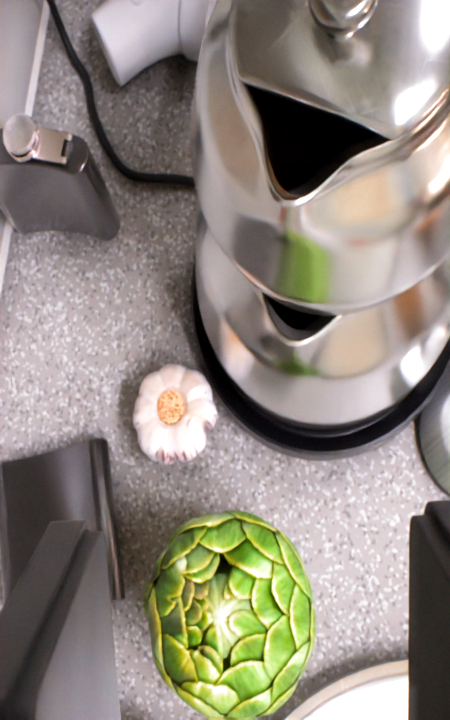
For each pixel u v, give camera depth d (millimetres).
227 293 410
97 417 569
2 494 552
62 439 573
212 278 420
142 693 535
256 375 440
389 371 409
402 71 260
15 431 584
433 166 279
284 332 369
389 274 312
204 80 310
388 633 501
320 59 268
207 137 311
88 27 613
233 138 298
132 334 570
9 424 585
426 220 291
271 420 511
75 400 575
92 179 509
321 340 381
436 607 82
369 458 518
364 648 503
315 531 520
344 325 375
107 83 602
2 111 573
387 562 506
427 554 86
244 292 395
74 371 578
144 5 548
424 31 260
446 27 259
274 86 276
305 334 370
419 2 261
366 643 503
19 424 583
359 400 433
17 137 491
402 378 427
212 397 549
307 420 463
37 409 581
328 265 306
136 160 588
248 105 284
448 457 493
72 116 606
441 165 279
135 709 535
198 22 536
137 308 572
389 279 315
